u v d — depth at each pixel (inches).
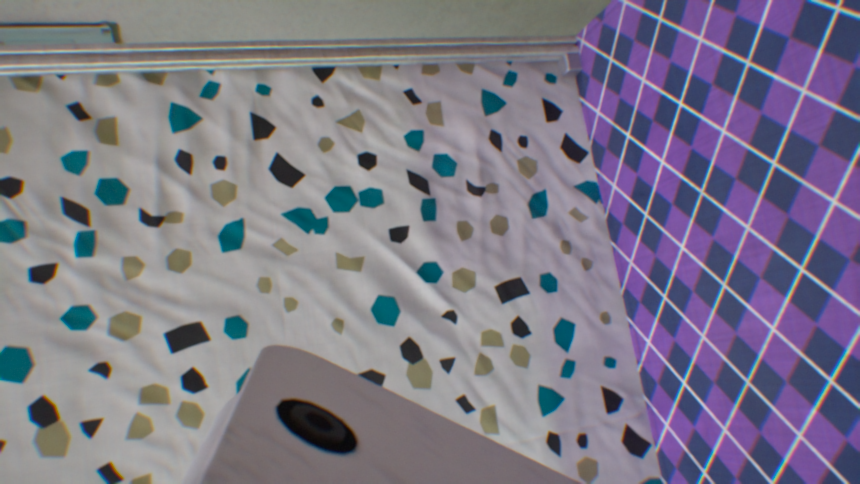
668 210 25.12
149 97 24.60
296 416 2.44
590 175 29.22
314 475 2.16
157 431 22.42
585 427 26.75
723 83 21.96
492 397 25.92
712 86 22.42
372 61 27.10
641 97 25.90
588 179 29.15
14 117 23.17
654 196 25.79
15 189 22.72
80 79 24.05
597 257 28.49
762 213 21.02
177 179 24.28
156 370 22.79
